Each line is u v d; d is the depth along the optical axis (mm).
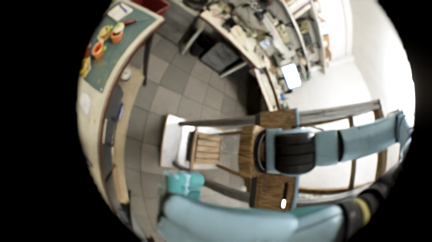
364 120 967
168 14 644
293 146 212
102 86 82
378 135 90
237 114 1933
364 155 117
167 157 723
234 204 1327
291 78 1748
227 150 1560
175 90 1079
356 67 1229
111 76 114
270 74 1669
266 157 296
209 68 1579
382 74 441
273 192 299
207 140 982
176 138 853
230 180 1440
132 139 562
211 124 652
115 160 247
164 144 737
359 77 1165
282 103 1788
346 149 149
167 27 811
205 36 1548
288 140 223
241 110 2052
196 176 79
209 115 1436
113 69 118
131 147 529
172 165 736
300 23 1046
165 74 981
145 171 571
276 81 1766
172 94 1040
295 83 1768
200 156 873
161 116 892
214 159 989
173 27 838
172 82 1054
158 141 804
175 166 696
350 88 1301
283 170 210
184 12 688
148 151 679
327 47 1152
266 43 1473
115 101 177
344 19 708
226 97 1786
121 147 342
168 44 1006
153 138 766
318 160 202
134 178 425
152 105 822
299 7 734
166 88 983
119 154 304
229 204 1251
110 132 147
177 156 809
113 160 228
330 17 831
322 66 1707
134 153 538
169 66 1029
